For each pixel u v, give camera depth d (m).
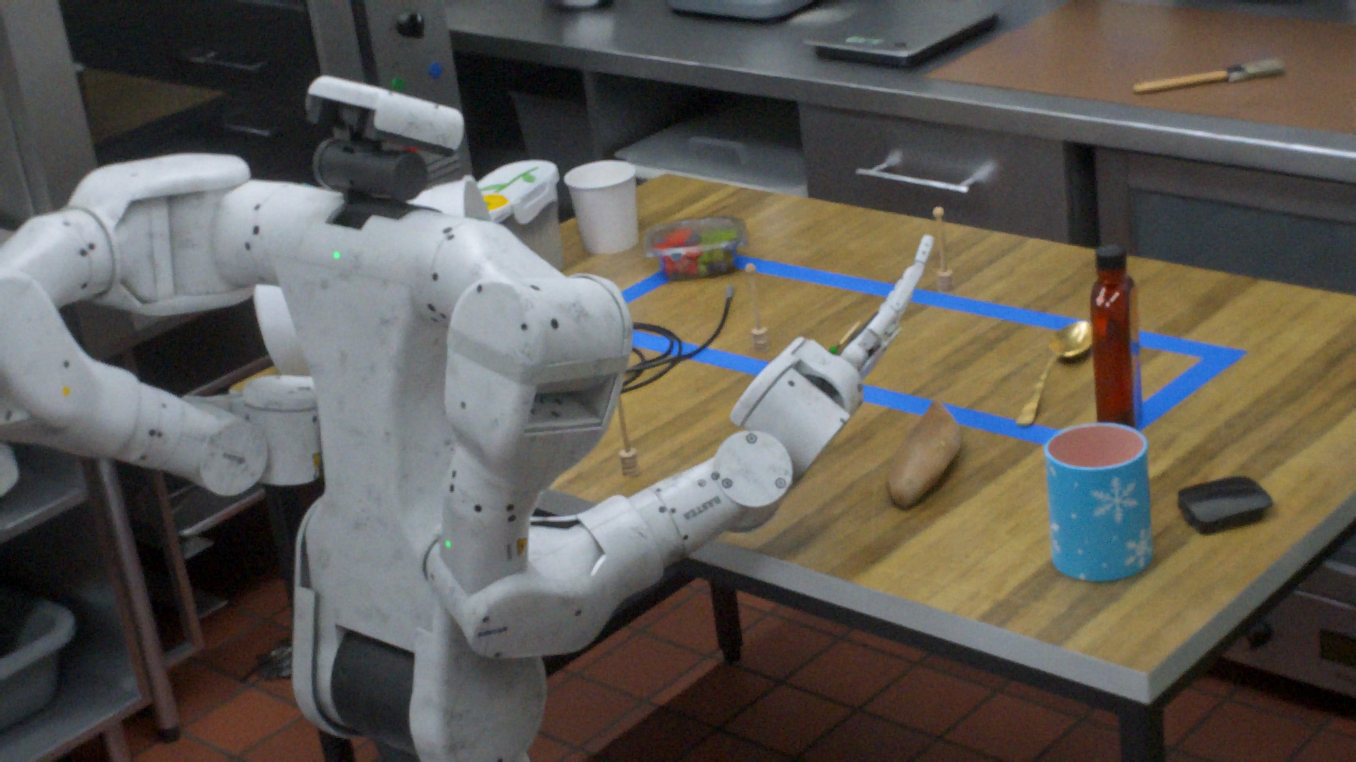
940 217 2.849
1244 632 2.205
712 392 2.706
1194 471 2.385
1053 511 2.212
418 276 2.102
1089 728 3.423
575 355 2.039
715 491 2.246
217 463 2.281
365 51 3.558
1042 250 2.975
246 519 4.399
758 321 2.783
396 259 2.120
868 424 2.578
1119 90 3.243
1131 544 2.196
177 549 3.689
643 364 2.784
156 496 3.646
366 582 2.277
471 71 4.719
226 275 2.284
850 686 3.607
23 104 3.205
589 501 2.496
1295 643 3.357
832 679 3.632
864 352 2.362
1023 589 2.213
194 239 2.266
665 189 3.362
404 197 2.146
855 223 3.144
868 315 2.854
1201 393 2.546
